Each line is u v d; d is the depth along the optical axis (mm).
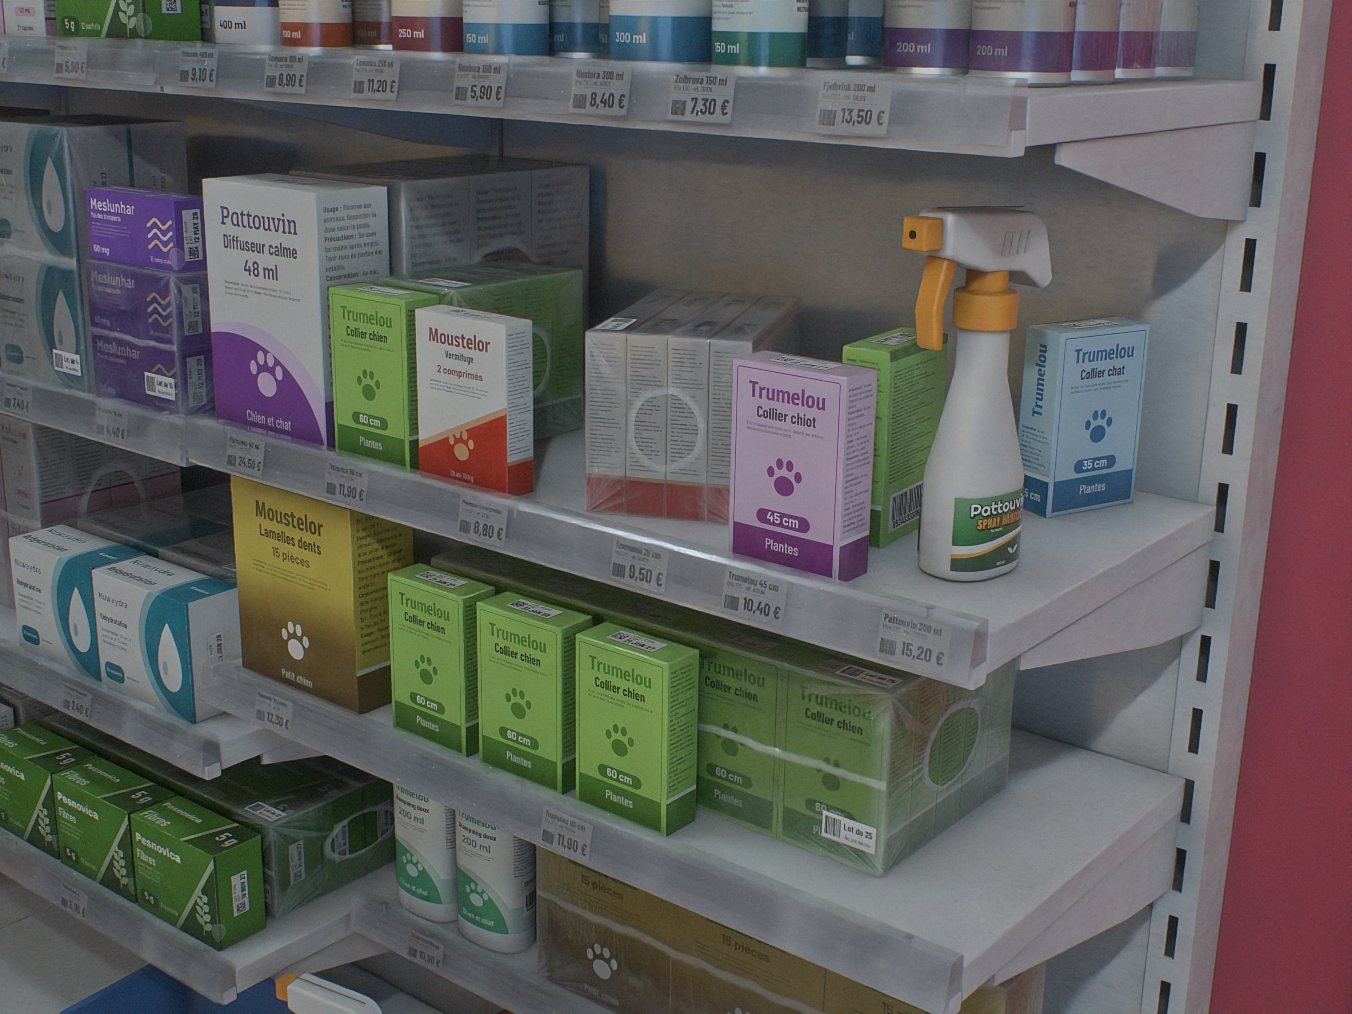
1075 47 861
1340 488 1070
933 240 823
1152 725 1100
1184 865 1155
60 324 1296
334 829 1429
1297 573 1083
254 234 1120
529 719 1054
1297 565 1081
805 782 979
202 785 1439
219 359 1174
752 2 838
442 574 1110
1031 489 1012
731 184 1220
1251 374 1006
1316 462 1062
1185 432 1043
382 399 1075
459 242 1180
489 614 1056
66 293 1281
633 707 994
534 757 1059
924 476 892
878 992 1093
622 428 982
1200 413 1034
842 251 1172
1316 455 1060
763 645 995
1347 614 1098
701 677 1011
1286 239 993
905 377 931
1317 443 1058
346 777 1459
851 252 1168
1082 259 1061
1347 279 1029
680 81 846
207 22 1197
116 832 1409
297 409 1132
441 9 985
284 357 1128
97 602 1346
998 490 879
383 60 978
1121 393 1010
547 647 1030
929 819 996
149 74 1125
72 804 1445
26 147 1273
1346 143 1004
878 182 1142
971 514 876
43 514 1472
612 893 1230
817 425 866
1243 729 1108
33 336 1324
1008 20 821
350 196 1097
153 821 1377
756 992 1161
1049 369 985
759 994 1160
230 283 1147
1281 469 1059
